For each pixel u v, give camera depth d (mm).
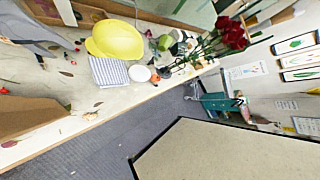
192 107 2196
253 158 662
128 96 441
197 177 674
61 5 240
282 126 1834
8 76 250
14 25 155
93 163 929
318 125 1483
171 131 1380
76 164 857
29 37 179
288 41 1241
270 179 531
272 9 1195
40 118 175
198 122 1352
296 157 583
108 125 1079
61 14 262
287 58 1326
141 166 954
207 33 1009
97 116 351
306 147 613
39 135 260
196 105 2322
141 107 1387
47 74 295
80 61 356
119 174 1039
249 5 982
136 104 457
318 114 1423
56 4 235
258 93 1808
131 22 553
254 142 771
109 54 381
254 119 1988
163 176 771
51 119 199
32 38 183
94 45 381
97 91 369
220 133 998
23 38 176
